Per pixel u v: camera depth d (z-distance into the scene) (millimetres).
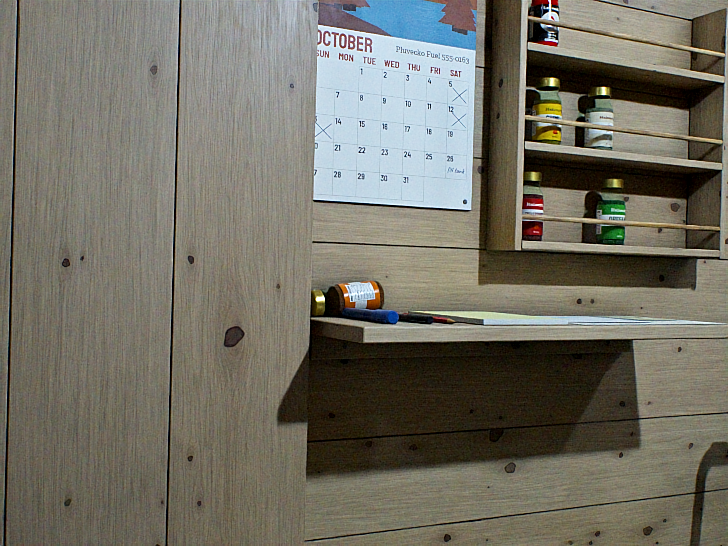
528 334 1116
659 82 1472
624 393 1476
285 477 1094
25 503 957
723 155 1467
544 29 1321
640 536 1497
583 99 1426
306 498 1216
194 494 1041
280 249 1086
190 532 1040
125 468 1005
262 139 1073
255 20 1066
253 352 1072
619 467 1473
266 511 1083
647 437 1501
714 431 1573
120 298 999
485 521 1352
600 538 1457
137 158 1005
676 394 1530
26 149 951
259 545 1079
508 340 1103
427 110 1289
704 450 1563
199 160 1038
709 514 1571
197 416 1042
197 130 1036
